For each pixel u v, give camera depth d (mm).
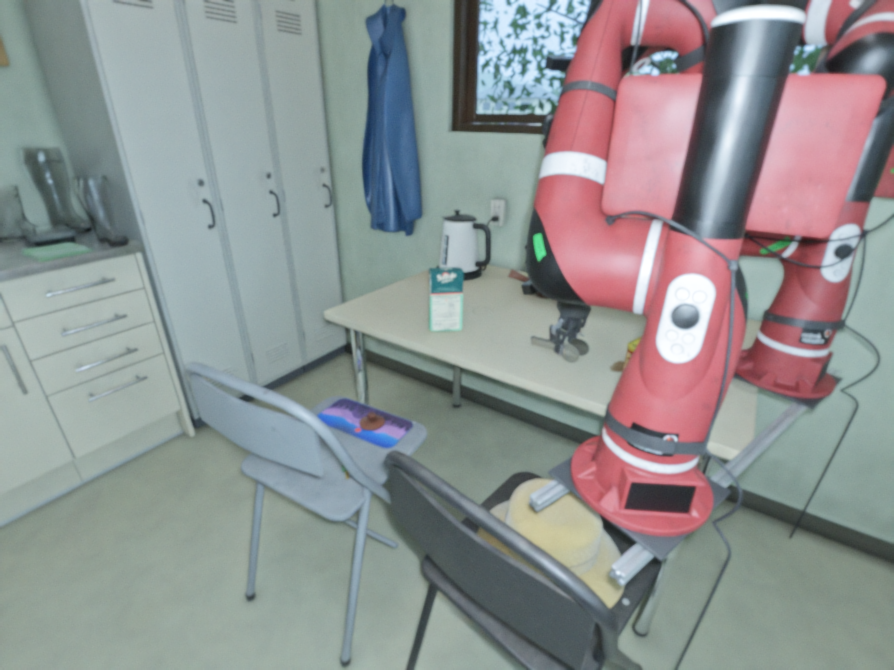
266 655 1099
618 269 590
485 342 1173
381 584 1284
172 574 1293
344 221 2212
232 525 1462
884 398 1221
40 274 1305
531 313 1358
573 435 1878
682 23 617
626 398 598
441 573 831
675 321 517
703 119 451
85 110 1448
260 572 1309
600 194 645
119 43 1329
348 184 2106
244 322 1963
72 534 1406
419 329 1241
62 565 1303
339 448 826
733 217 467
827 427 1329
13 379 1313
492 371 1052
